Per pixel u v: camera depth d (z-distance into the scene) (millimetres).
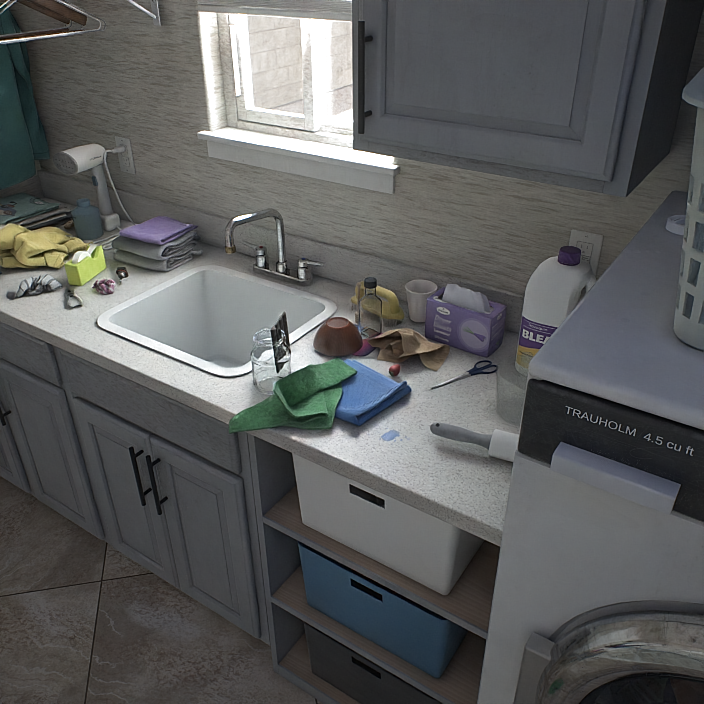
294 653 1923
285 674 1893
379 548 1446
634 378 736
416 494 1218
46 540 2347
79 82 2217
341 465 1299
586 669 858
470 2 1102
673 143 1325
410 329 1652
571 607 902
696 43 1233
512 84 1123
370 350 1623
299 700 1853
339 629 1663
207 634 2029
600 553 835
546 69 1083
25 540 2348
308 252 1957
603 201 1449
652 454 731
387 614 1527
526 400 793
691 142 1307
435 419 1399
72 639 2019
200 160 2065
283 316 1494
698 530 745
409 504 1239
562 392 762
